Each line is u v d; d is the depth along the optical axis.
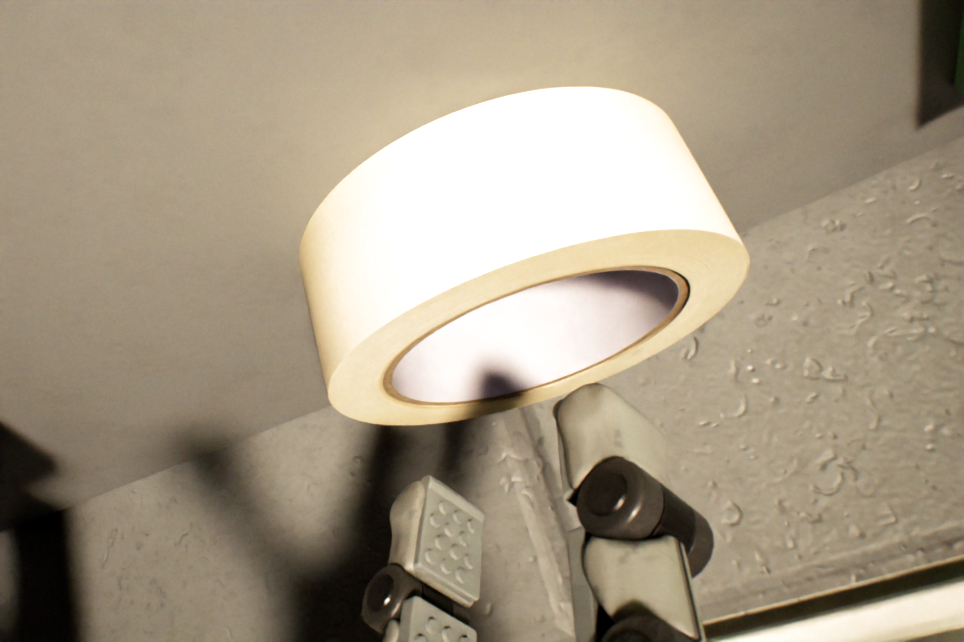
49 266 0.172
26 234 0.159
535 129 0.146
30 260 0.168
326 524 0.298
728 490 0.223
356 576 0.283
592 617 0.094
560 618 0.237
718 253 0.151
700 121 0.175
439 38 0.133
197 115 0.138
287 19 0.122
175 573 0.331
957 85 0.181
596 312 0.208
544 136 0.145
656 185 0.141
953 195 0.215
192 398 0.269
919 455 0.198
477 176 0.144
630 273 0.197
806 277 0.231
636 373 0.252
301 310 0.222
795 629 0.191
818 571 0.202
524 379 0.214
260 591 0.304
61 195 0.150
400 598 0.131
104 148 0.140
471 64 0.141
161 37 0.119
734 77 0.161
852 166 0.214
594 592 0.096
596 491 0.106
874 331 0.215
